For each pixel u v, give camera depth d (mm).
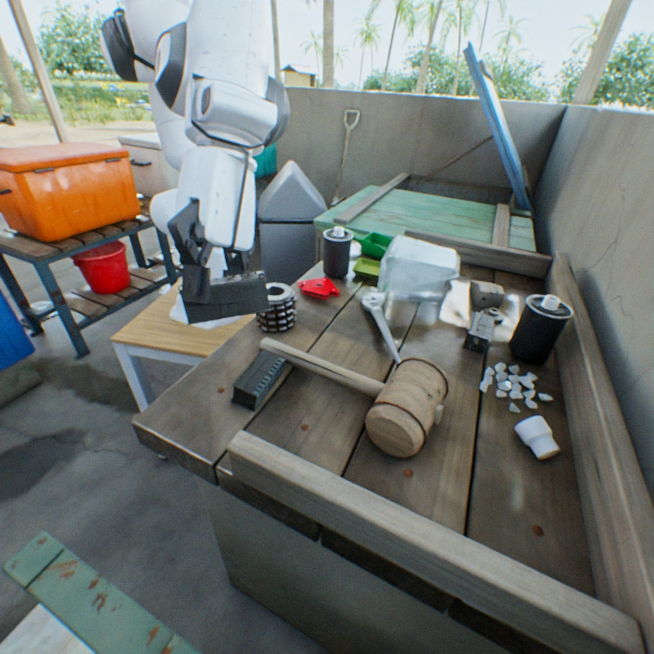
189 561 998
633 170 808
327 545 431
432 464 484
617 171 910
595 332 750
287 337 708
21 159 1317
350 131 2597
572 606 301
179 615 897
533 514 433
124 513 1097
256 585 834
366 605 586
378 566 399
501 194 2253
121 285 1843
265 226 1740
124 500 1131
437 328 764
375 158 2672
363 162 2728
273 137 495
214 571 981
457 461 490
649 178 717
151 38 526
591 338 611
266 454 408
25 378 1464
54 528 1051
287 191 1655
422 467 479
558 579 376
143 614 318
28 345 1385
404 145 2535
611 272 761
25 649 571
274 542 625
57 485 1160
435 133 2410
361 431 529
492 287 843
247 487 448
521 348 669
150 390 1072
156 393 1519
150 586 944
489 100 1519
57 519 1072
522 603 309
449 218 1492
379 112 2497
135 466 1231
